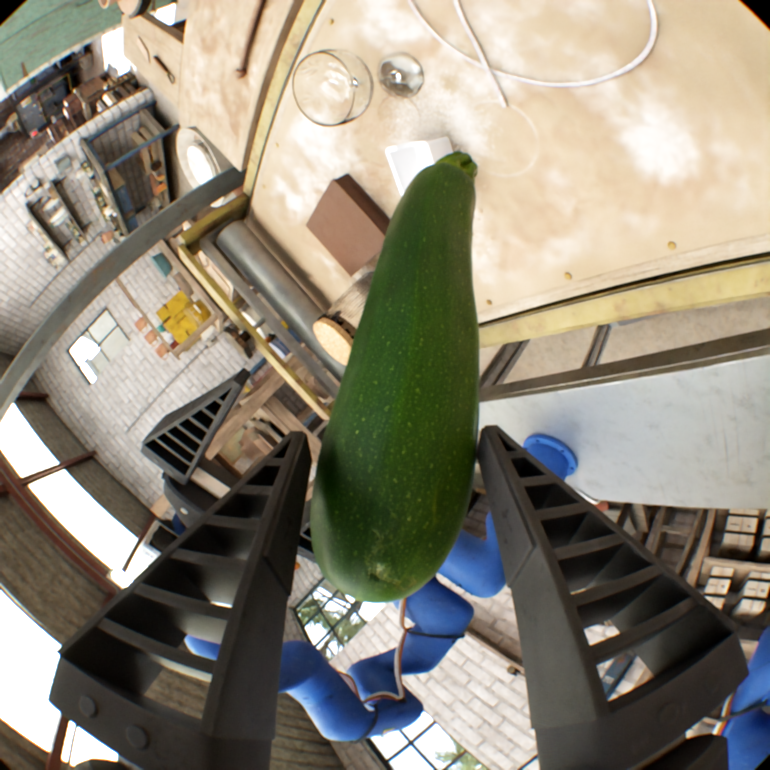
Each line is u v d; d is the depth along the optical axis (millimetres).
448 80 234
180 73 431
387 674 425
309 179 502
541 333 467
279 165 514
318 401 783
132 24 257
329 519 85
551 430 551
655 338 986
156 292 3684
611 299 329
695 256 199
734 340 218
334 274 702
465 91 236
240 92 431
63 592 1106
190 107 537
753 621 485
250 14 242
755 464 226
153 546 157
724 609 708
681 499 389
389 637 2275
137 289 3547
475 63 197
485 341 562
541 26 125
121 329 3497
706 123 95
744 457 241
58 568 1253
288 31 280
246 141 559
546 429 560
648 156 168
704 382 255
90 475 2795
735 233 143
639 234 236
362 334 109
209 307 2101
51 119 1917
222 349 4134
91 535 1958
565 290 363
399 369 94
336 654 2403
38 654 516
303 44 267
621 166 198
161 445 174
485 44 173
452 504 86
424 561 81
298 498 83
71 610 1060
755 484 235
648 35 67
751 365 186
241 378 146
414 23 182
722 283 193
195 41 321
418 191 122
